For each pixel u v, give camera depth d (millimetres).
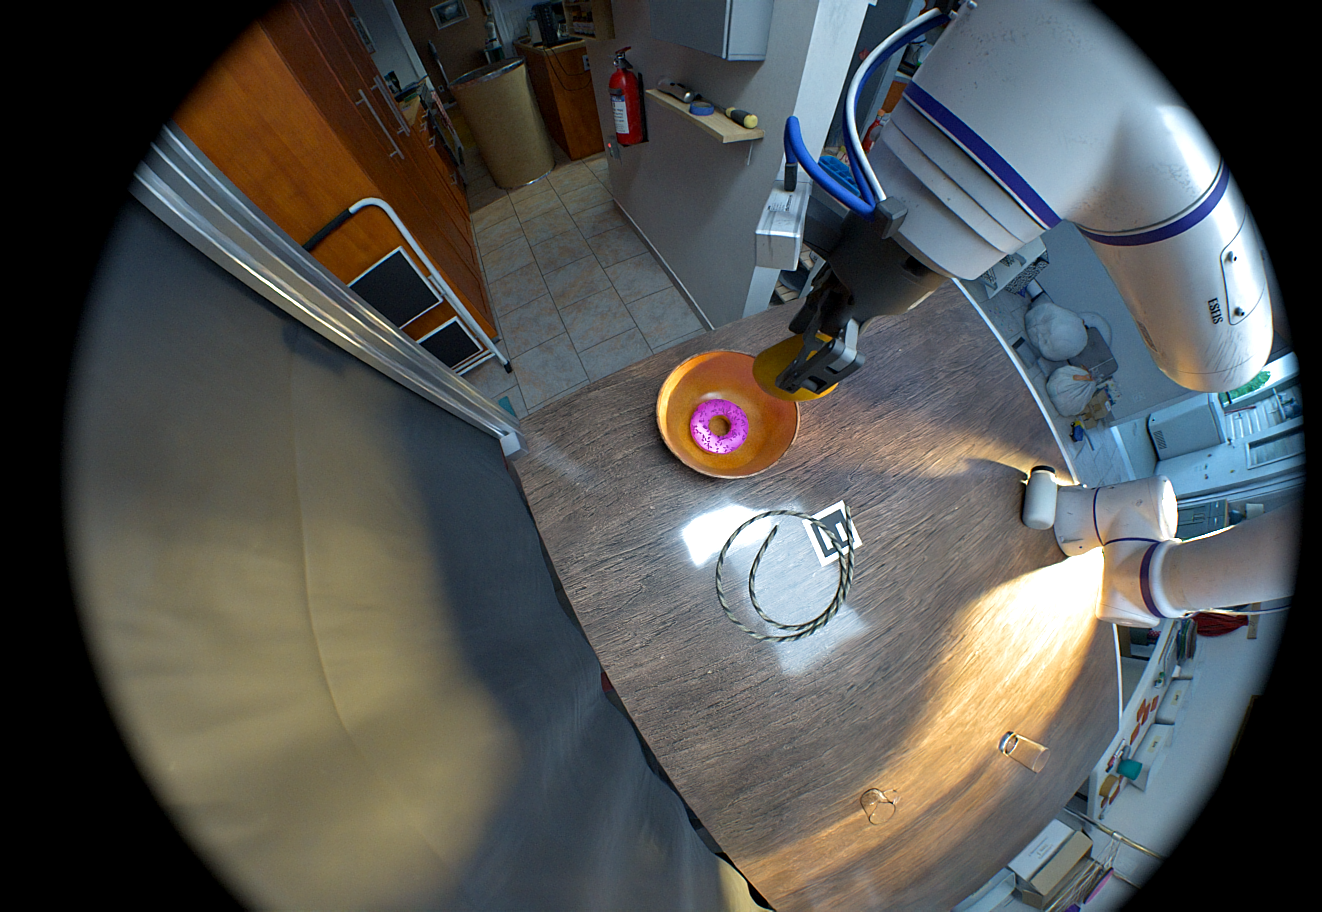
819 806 407
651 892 199
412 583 224
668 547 524
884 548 520
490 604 326
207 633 50
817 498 542
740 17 253
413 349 292
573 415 577
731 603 503
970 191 74
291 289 137
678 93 517
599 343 1471
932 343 621
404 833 83
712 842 941
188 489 58
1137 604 246
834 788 416
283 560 112
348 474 192
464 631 265
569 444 565
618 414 577
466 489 376
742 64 391
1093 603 465
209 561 63
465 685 223
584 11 520
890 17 330
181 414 57
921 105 64
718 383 556
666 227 1248
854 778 419
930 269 124
